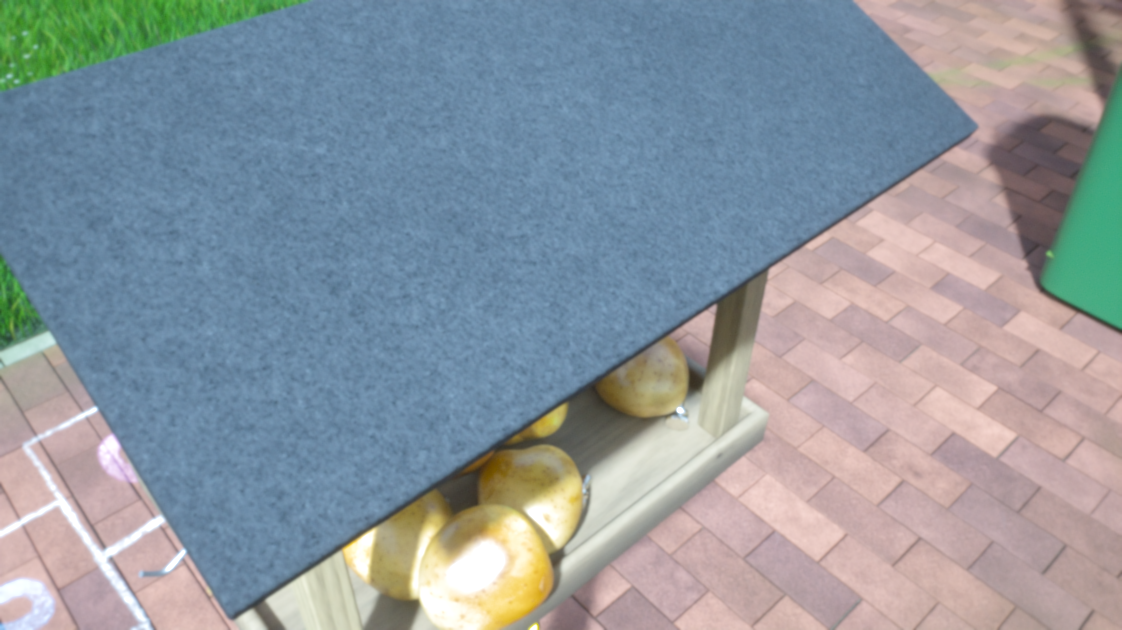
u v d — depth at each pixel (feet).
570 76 1.439
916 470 6.547
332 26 1.347
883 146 1.576
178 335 1.047
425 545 1.912
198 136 1.187
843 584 5.842
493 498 2.024
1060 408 7.020
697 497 6.342
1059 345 7.565
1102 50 11.826
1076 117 10.480
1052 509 6.304
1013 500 6.357
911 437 6.782
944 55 11.661
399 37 1.375
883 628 5.606
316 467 1.018
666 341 2.365
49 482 6.374
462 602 1.775
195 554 0.939
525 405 1.132
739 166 1.449
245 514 0.972
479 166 1.297
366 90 1.306
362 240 1.181
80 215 1.085
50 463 6.500
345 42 1.339
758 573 5.888
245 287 1.101
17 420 6.798
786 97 1.566
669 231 1.340
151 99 1.194
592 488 2.244
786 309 7.869
